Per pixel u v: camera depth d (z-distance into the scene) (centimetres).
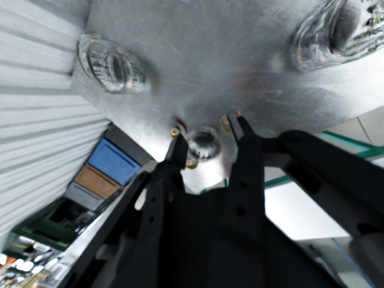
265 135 36.6
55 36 31.7
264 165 6.5
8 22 26.3
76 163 100.3
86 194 123.7
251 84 30.8
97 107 42.2
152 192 5.9
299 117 32.7
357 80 27.7
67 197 134.0
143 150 83.1
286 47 26.7
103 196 121.3
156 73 33.5
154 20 28.4
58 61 35.9
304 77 28.6
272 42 26.7
